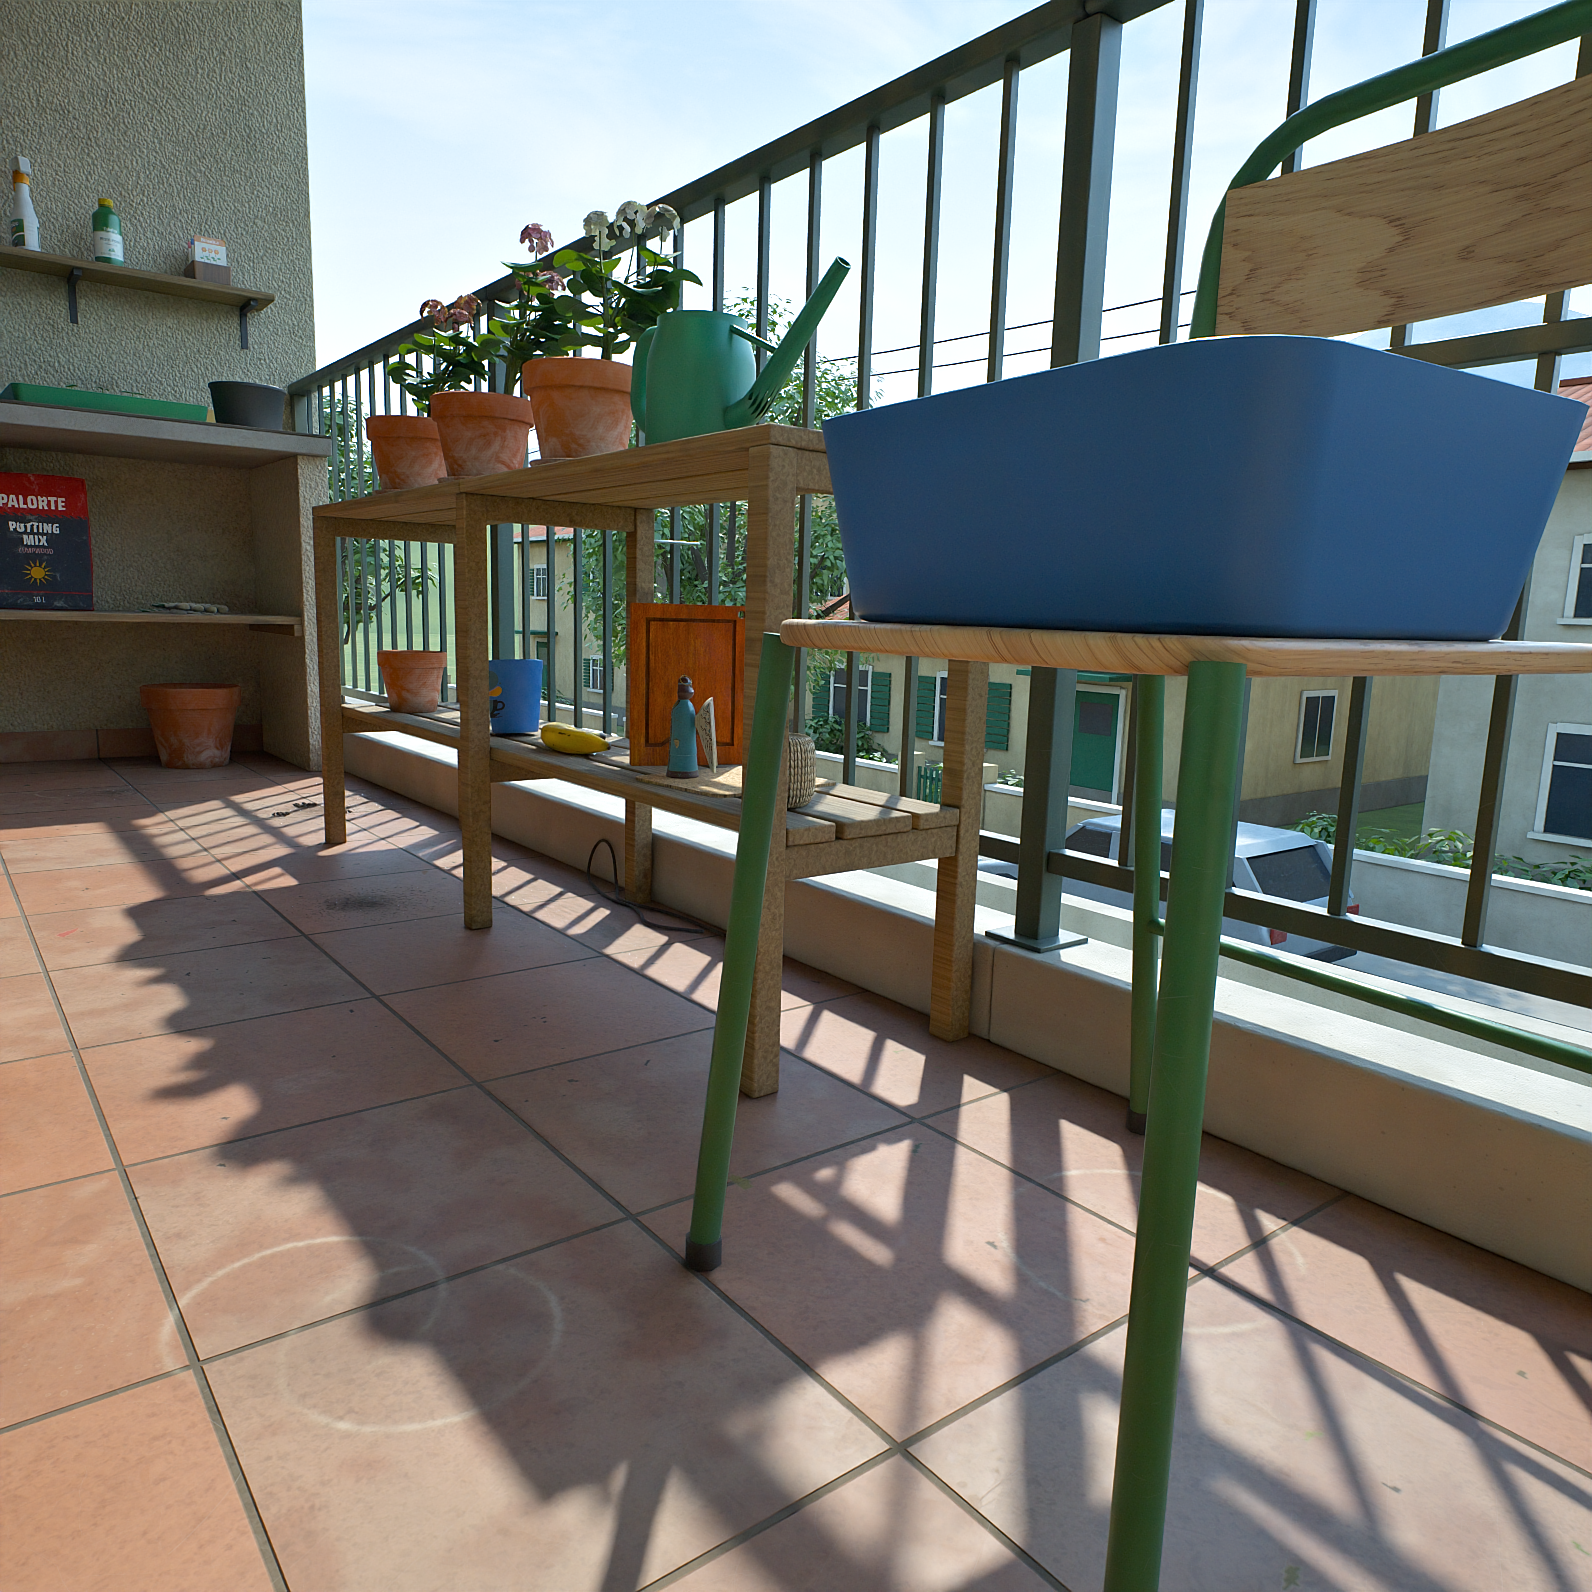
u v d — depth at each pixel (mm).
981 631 548
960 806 1207
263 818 2388
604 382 1450
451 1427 648
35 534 2800
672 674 1446
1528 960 870
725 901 1645
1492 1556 581
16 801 2496
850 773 1492
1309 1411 683
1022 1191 933
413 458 1960
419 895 1806
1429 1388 707
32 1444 627
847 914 1429
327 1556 559
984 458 581
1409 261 789
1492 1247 858
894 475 644
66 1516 579
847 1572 559
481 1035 1233
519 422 1744
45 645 3060
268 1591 539
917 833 1177
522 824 2179
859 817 1135
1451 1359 735
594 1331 737
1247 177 878
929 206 1299
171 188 3080
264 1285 776
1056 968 1171
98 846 2084
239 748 3379
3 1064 1123
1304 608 504
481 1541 571
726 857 1639
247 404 2853
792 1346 728
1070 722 1219
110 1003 1296
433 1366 699
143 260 3065
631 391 1346
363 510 1900
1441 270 772
